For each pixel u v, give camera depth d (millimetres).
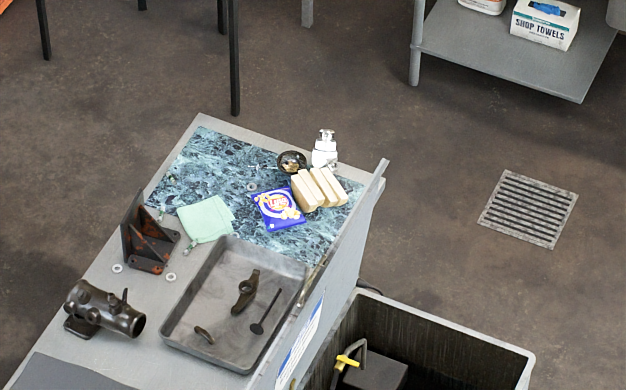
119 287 5094
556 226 6452
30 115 6799
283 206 5248
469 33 6819
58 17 7172
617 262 6346
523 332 6129
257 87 6918
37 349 4942
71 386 4858
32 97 6865
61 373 4887
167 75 6956
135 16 7182
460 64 6730
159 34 7113
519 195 6551
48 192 6535
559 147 6722
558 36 6721
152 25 7148
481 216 6480
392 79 6957
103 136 6730
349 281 4926
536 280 6285
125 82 6927
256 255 5147
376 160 6665
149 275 5125
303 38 7108
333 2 7254
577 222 6470
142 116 6804
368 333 5173
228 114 6817
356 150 6698
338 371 4914
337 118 6810
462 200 6535
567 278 6293
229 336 4977
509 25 6852
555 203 6527
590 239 6417
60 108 6827
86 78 6939
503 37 6807
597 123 6810
